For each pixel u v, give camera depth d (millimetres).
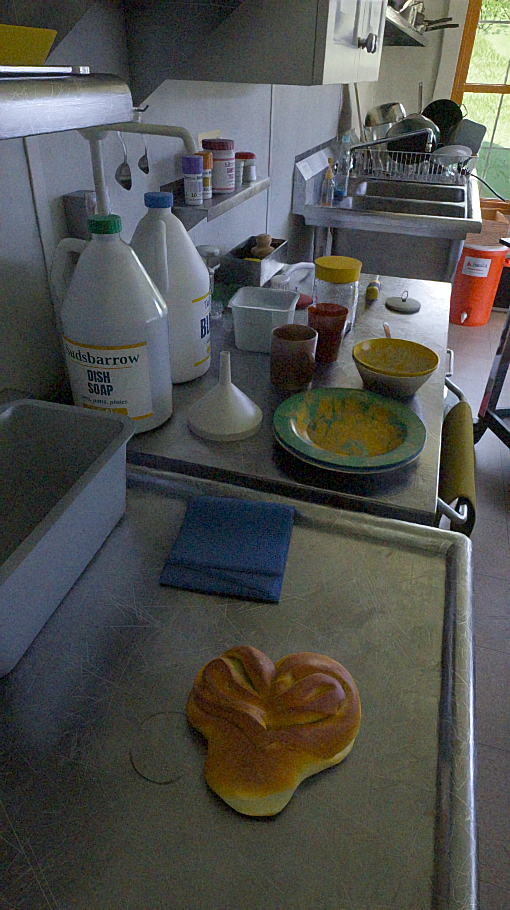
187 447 845
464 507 824
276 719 472
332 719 477
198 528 708
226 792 443
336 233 2280
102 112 497
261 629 600
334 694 488
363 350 1034
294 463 819
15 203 766
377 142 2617
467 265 3548
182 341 964
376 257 2271
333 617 616
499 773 1354
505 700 1512
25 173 773
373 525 719
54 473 762
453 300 3708
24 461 747
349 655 577
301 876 418
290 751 453
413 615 622
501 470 2392
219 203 1196
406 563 687
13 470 729
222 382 863
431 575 672
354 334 1225
